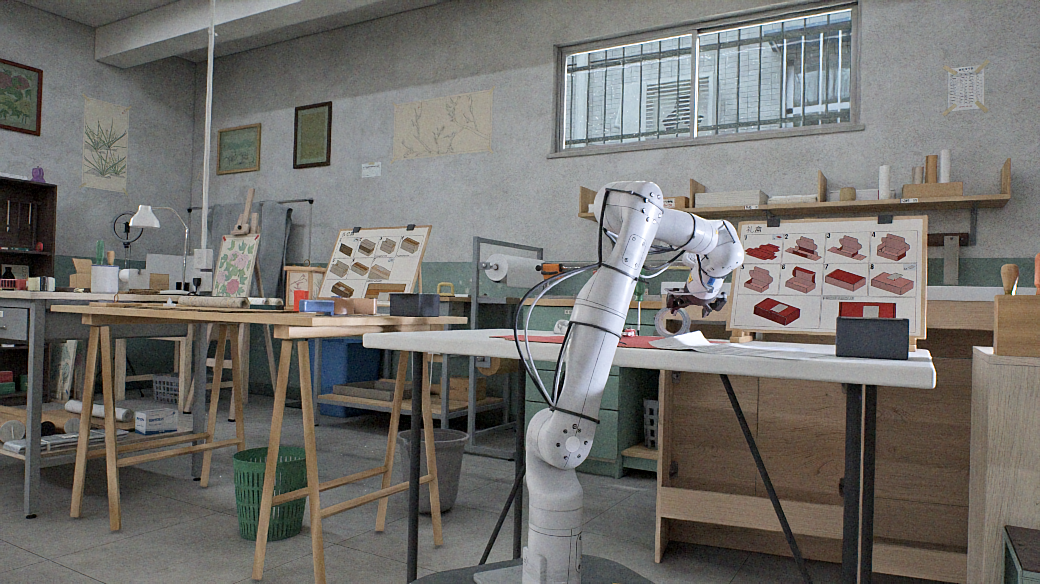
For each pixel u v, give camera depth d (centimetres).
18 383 506.8
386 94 512.3
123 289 296.1
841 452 224.9
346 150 531.3
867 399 162.8
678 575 210.8
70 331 258.8
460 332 186.9
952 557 193.2
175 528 239.8
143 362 590.9
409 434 278.0
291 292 258.1
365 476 229.5
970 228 326.5
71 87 535.8
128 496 275.7
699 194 368.3
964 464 213.1
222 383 506.9
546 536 113.4
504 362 374.7
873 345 125.1
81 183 543.9
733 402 153.7
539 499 114.2
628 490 307.5
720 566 219.1
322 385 483.3
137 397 539.4
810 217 362.8
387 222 508.8
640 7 413.4
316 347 440.7
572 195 433.3
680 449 242.2
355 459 352.3
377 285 241.8
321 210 543.2
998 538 123.9
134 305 236.5
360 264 250.2
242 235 478.9
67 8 513.3
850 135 354.2
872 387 162.2
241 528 232.4
